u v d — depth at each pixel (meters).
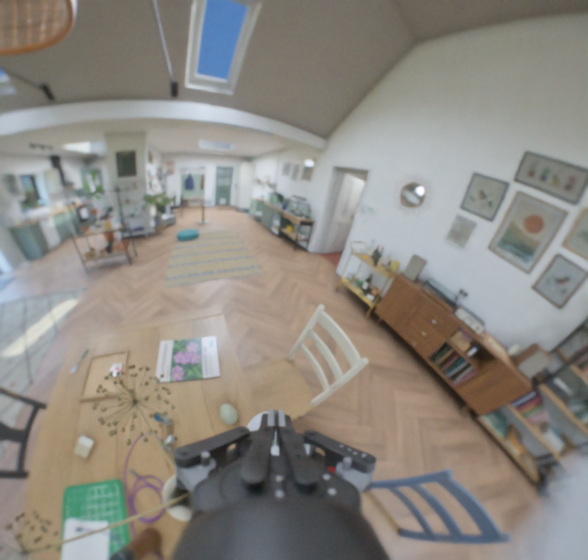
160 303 1.644
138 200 2.729
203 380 0.522
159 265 2.269
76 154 1.923
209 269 2.450
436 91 0.826
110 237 2.569
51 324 0.795
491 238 0.967
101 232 1.530
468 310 1.161
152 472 0.212
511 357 0.749
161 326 0.661
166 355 0.548
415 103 1.098
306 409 0.737
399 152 1.584
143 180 2.561
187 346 0.617
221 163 6.043
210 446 0.065
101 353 0.419
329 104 1.781
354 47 0.832
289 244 3.995
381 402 1.169
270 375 0.880
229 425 0.412
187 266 2.399
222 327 0.762
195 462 0.052
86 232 1.409
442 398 1.164
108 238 2.534
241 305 1.953
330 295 2.490
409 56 0.776
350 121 2.018
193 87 1.096
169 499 0.123
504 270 0.895
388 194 1.945
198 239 3.369
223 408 0.422
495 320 0.998
